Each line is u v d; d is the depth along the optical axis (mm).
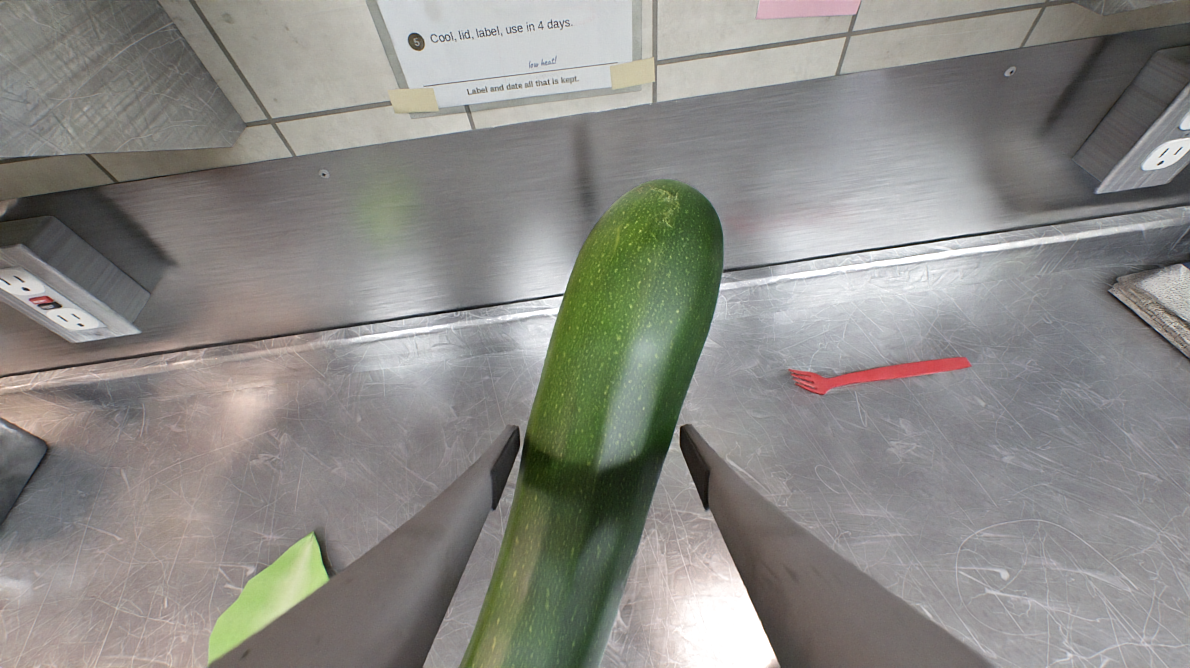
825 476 452
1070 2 358
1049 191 504
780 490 448
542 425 137
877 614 64
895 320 554
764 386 518
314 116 365
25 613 447
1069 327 526
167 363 544
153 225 423
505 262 501
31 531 497
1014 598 379
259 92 348
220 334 542
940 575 393
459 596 419
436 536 85
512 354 579
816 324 562
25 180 380
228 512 489
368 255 475
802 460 464
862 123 418
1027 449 449
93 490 520
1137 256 567
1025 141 451
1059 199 514
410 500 478
